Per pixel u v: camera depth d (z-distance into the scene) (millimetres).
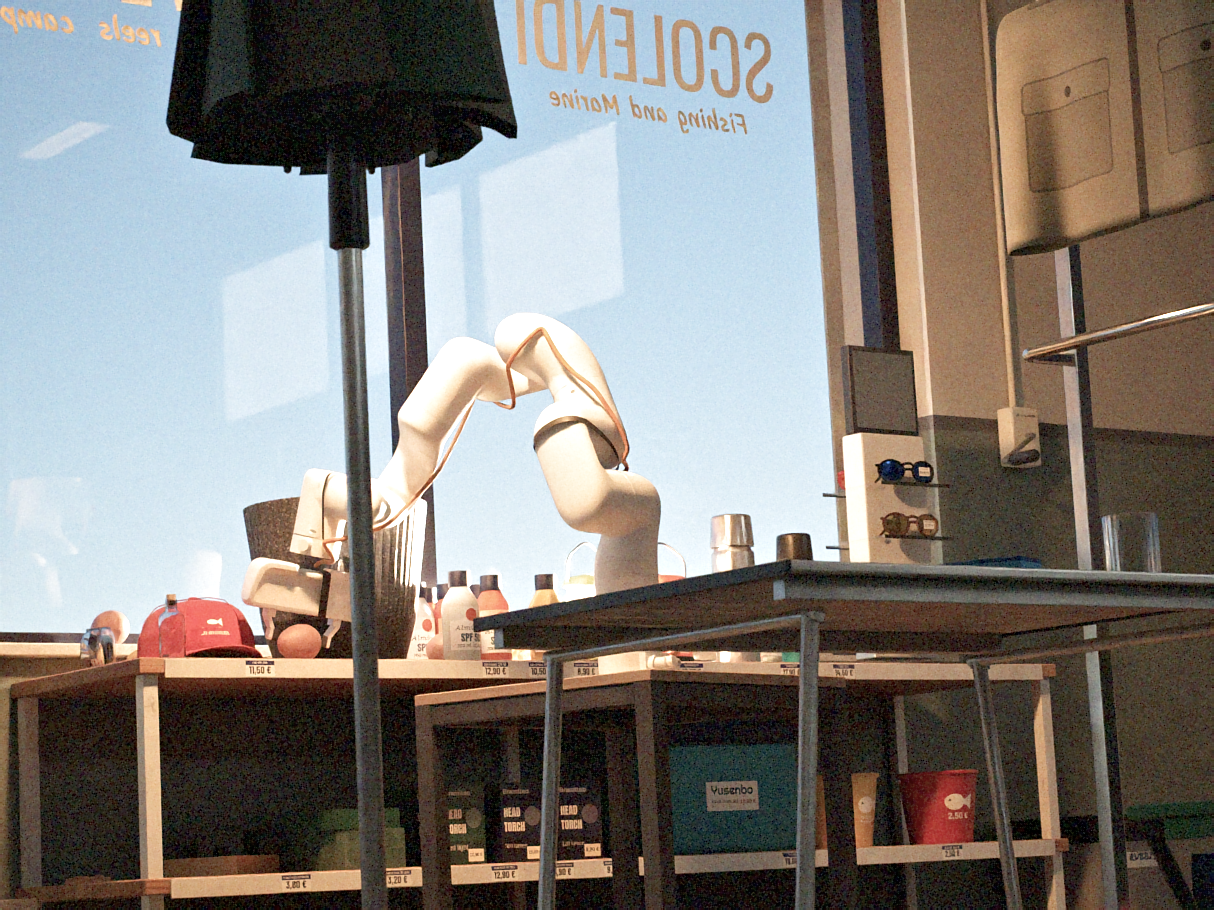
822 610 2876
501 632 3213
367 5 2753
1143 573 3109
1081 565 3831
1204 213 6464
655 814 3851
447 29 2802
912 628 3531
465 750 5046
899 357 5495
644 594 2984
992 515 5916
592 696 3940
